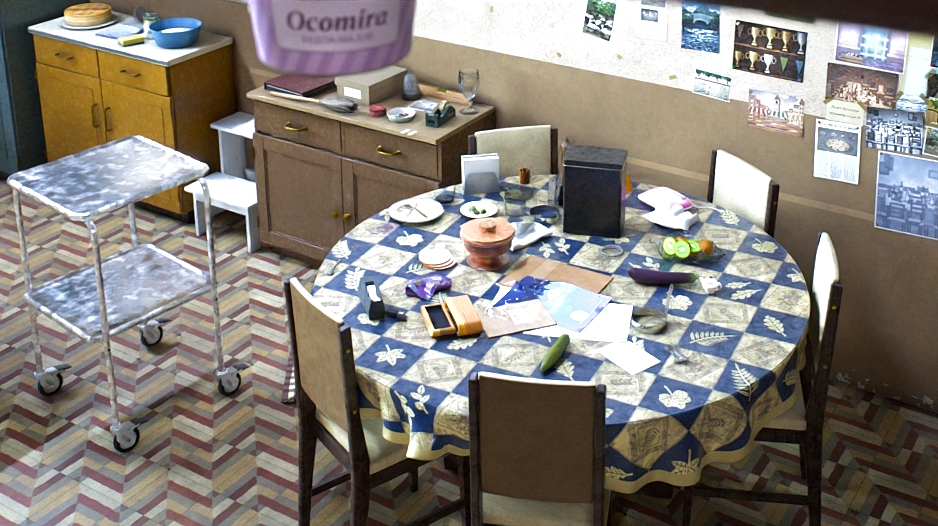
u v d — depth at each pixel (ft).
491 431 9.782
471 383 9.626
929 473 13.068
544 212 13.617
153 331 15.297
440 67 16.736
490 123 16.343
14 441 13.523
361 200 16.304
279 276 17.136
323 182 16.600
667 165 15.205
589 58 15.405
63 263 17.466
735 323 11.372
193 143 18.417
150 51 18.049
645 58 14.971
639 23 14.884
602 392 9.481
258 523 12.266
